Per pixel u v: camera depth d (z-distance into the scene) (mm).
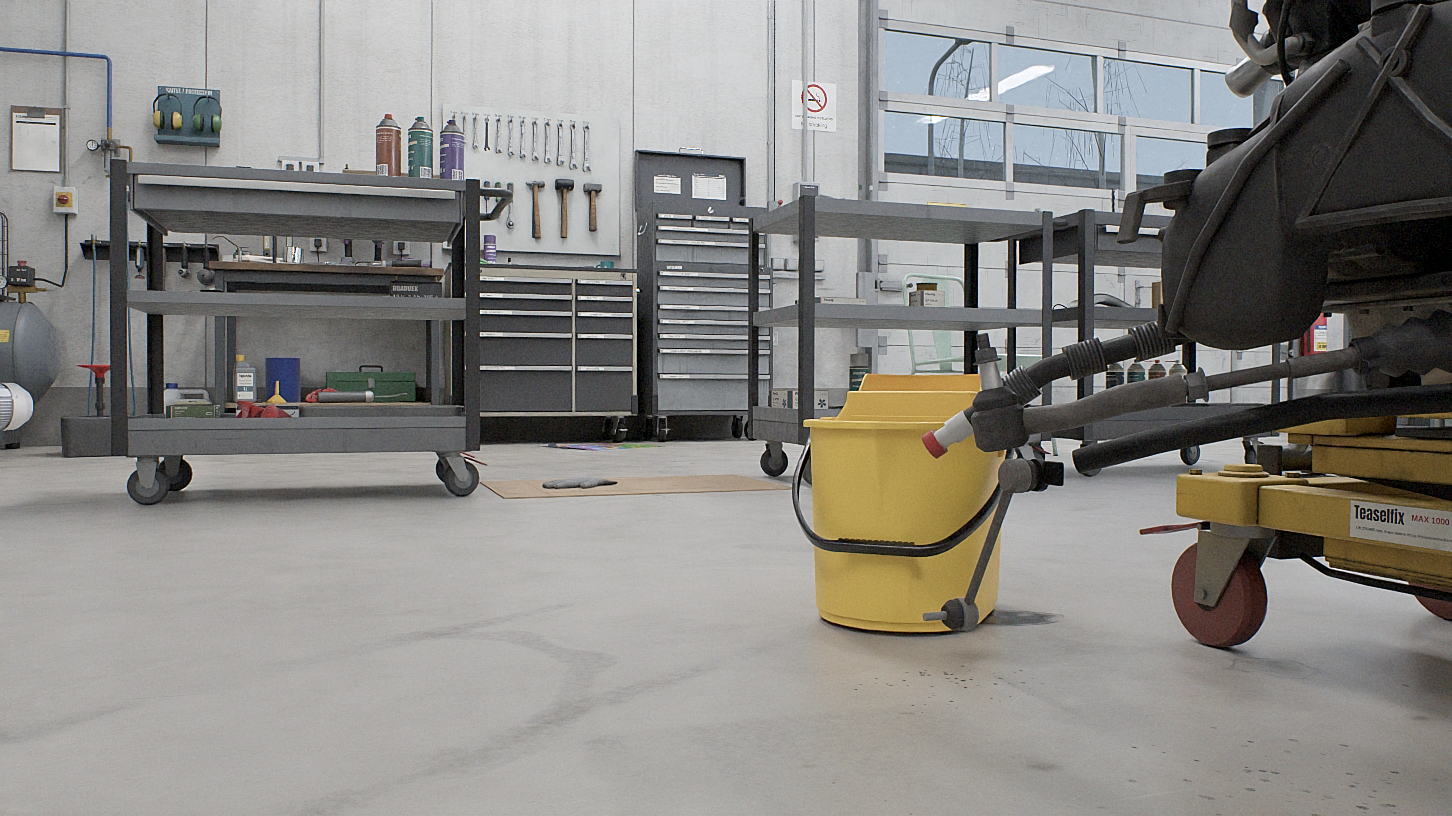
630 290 5742
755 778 826
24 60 5233
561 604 1488
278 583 1634
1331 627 1338
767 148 6502
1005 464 1082
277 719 964
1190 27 7438
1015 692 1059
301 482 3359
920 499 1283
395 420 2829
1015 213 3434
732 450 5129
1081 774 832
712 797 787
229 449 2700
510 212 5961
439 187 2853
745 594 1564
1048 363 1095
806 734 931
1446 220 987
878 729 945
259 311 2954
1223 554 1212
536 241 6038
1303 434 1143
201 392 5391
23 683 1069
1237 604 1197
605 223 6162
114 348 2608
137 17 5392
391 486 3237
